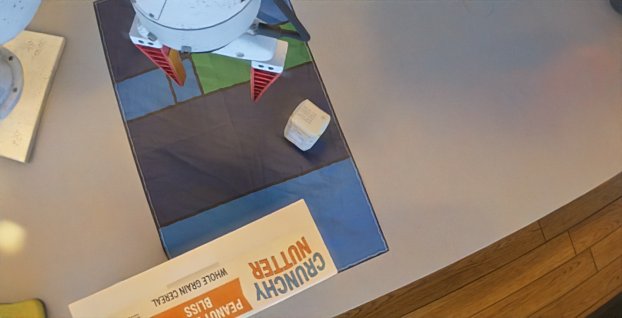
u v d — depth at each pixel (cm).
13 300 57.4
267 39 29.8
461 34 73.5
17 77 61.9
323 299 62.3
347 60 70.2
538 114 72.0
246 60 68.5
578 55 75.6
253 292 32.6
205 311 31.9
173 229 62.0
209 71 67.5
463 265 152.3
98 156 63.2
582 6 78.2
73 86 64.9
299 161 66.0
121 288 31.7
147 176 63.3
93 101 64.8
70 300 58.5
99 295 31.4
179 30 22.0
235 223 63.1
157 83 66.3
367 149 67.6
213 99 66.7
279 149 66.1
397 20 72.7
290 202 64.7
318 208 64.9
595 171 71.1
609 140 72.7
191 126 65.5
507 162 69.5
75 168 62.5
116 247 60.8
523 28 75.3
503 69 73.0
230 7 21.3
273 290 32.8
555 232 158.4
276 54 31.9
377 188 66.5
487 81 72.2
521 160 69.9
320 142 66.8
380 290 63.4
